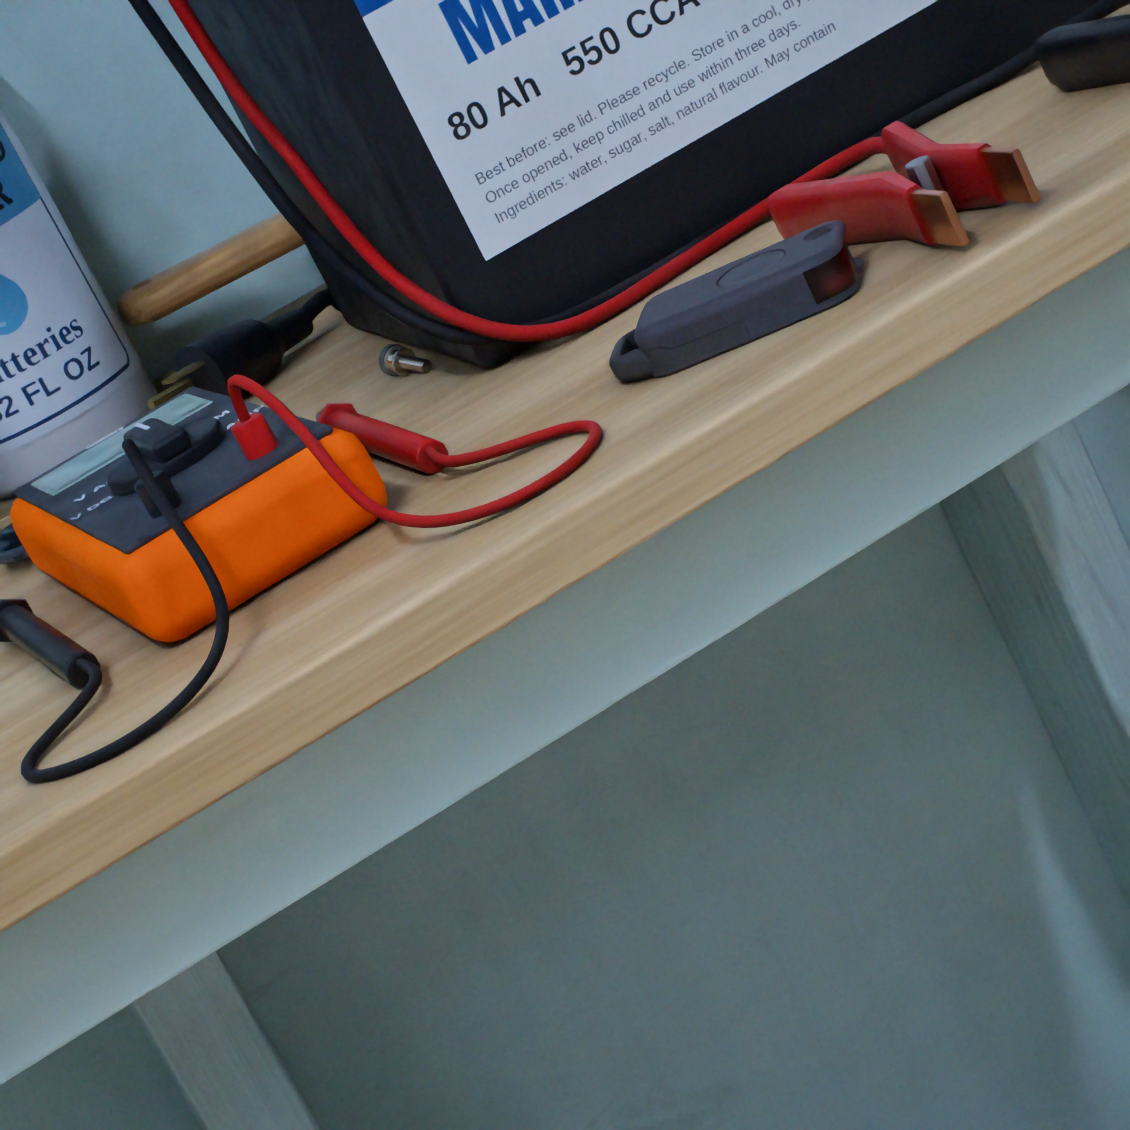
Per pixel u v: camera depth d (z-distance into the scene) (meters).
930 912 1.329
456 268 0.924
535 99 0.924
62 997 0.793
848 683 1.297
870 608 1.295
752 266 0.839
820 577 1.285
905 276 0.817
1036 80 0.946
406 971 1.250
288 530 0.825
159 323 1.172
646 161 0.939
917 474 0.852
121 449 0.925
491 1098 1.272
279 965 1.231
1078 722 1.288
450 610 0.764
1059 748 1.327
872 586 1.294
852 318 0.805
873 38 0.958
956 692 1.315
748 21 0.943
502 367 0.934
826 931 1.313
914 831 1.320
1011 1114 1.360
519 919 1.263
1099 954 1.362
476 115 0.918
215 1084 1.136
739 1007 1.305
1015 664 1.323
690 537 0.832
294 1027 1.238
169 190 1.165
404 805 0.817
